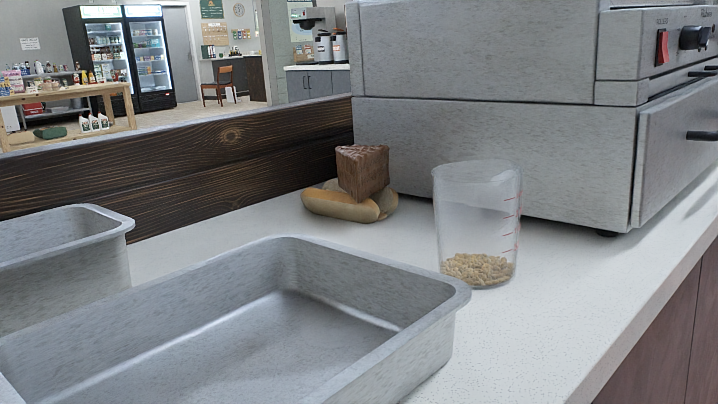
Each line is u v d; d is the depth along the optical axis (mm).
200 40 12126
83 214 667
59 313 547
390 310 533
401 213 874
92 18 9664
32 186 708
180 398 451
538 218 809
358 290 559
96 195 769
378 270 534
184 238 829
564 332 510
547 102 710
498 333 515
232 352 513
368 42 884
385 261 533
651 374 675
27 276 519
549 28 681
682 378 832
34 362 446
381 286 535
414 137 870
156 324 521
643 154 647
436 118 831
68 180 739
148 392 462
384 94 889
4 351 428
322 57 6032
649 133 641
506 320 537
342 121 1105
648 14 618
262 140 966
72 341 466
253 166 960
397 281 519
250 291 598
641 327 557
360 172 776
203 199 897
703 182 925
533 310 552
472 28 752
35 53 9810
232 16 12624
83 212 666
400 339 396
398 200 942
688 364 852
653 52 652
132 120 7126
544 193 742
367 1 895
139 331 509
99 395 462
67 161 735
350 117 1121
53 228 657
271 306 596
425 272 502
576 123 689
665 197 739
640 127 642
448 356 469
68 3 10080
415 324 415
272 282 619
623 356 524
